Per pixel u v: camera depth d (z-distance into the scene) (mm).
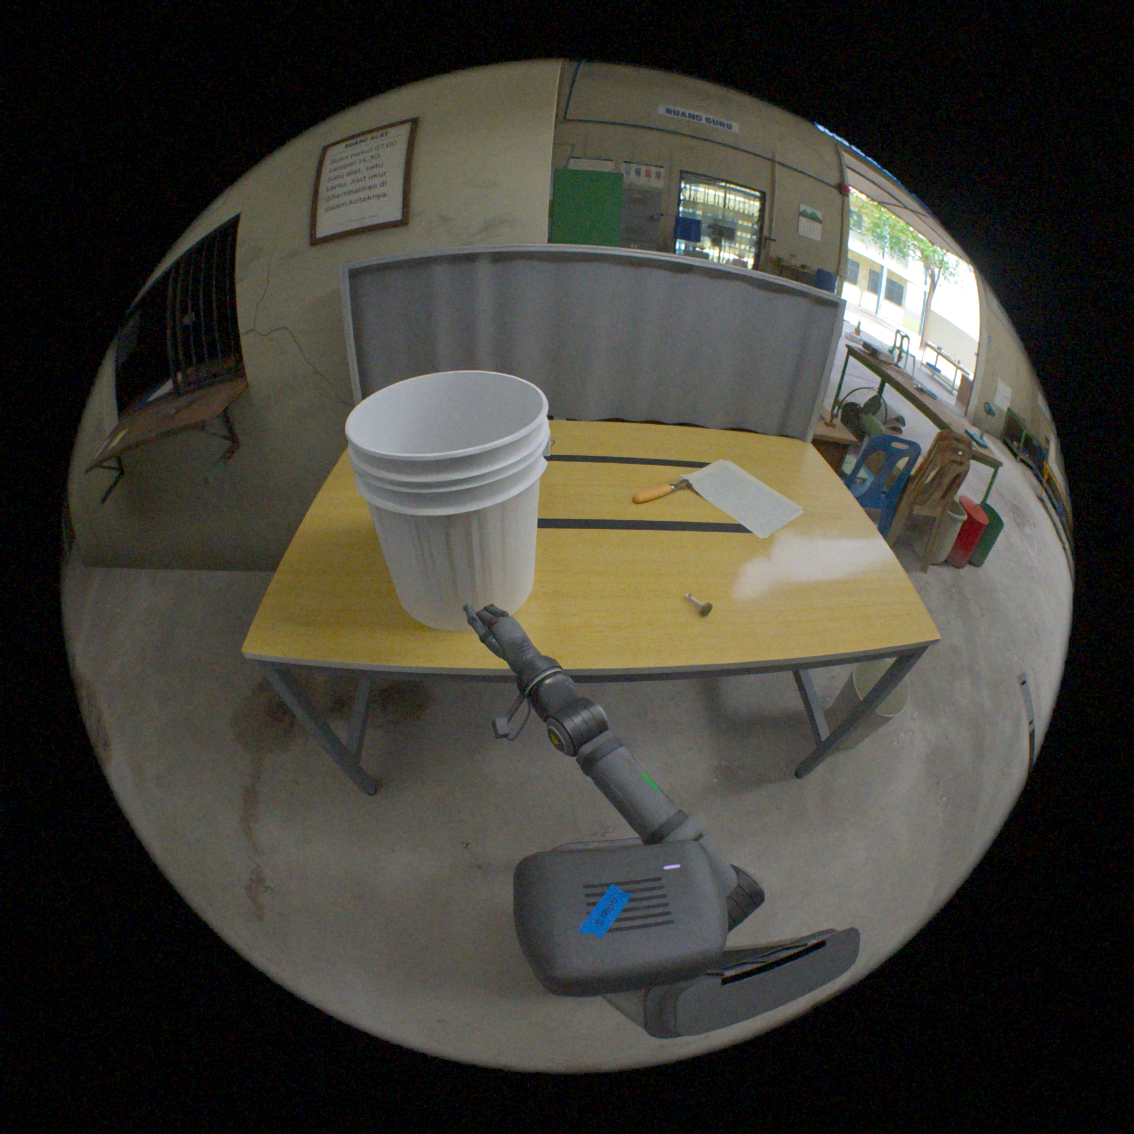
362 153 777
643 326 1205
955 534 2064
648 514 1066
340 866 1070
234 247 2856
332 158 752
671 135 2862
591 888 254
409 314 1143
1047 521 3276
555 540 985
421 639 781
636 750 1463
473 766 1393
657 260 1060
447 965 878
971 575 2202
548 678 590
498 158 895
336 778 1297
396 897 1030
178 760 1166
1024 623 1867
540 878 264
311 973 693
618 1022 733
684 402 1391
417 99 620
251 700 1454
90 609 1556
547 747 1461
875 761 1374
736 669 809
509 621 635
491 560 705
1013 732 1276
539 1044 642
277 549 1866
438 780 1345
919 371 7021
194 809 1039
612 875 265
